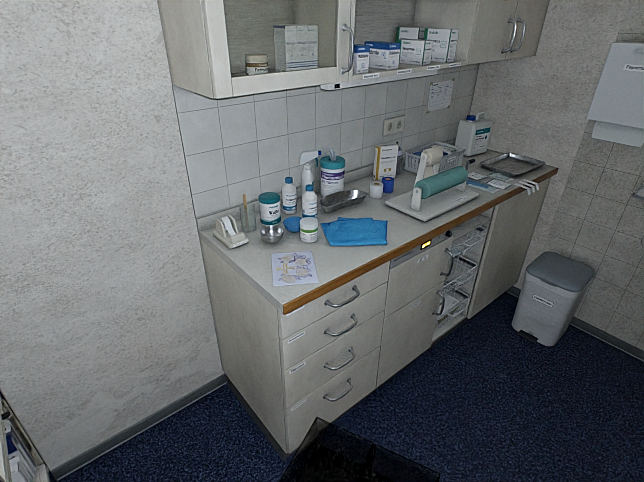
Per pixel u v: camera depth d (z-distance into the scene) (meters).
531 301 2.186
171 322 1.652
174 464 1.646
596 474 1.613
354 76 1.340
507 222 2.055
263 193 1.570
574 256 2.238
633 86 1.700
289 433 1.499
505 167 2.155
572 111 2.024
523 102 2.195
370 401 1.912
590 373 2.061
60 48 1.062
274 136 1.602
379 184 1.794
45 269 1.258
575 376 2.044
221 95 1.069
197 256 1.604
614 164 1.949
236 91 1.092
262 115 1.528
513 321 2.338
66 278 1.310
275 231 1.504
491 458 1.670
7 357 1.290
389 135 2.053
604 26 1.815
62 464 1.583
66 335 1.387
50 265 1.262
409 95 2.029
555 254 2.248
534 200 2.180
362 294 1.438
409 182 1.972
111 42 1.130
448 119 2.335
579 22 1.883
